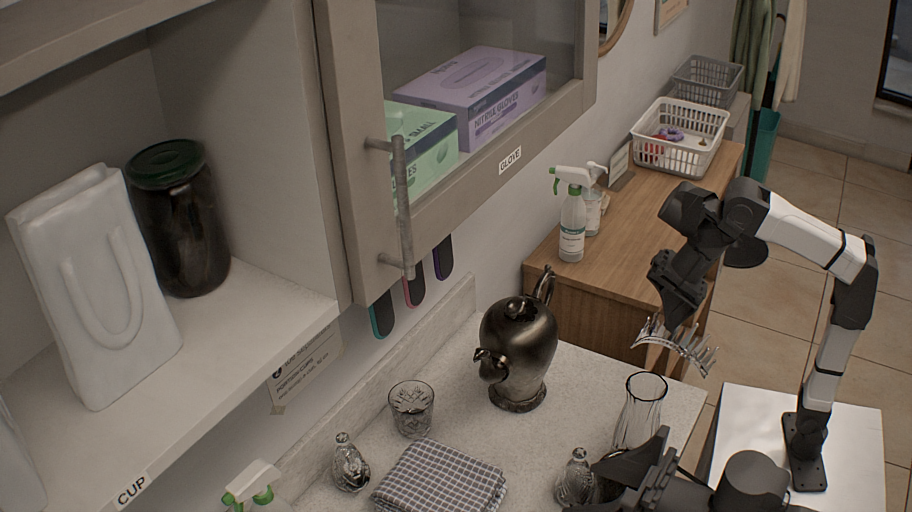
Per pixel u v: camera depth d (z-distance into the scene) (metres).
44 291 0.528
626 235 1.752
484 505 1.045
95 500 0.484
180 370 0.613
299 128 0.595
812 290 2.916
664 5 2.207
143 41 0.652
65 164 0.613
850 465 1.148
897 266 3.018
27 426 0.547
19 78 0.343
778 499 0.584
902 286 2.886
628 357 1.651
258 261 0.740
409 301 1.204
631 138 2.259
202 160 0.648
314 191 0.627
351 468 1.105
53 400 0.576
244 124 0.635
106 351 0.558
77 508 0.475
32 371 0.609
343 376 1.182
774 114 3.515
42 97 0.567
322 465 1.165
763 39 2.492
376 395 1.261
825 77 3.854
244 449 0.997
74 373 0.544
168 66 0.658
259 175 0.661
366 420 1.254
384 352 1.278
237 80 0.609
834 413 1.263
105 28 0.387
